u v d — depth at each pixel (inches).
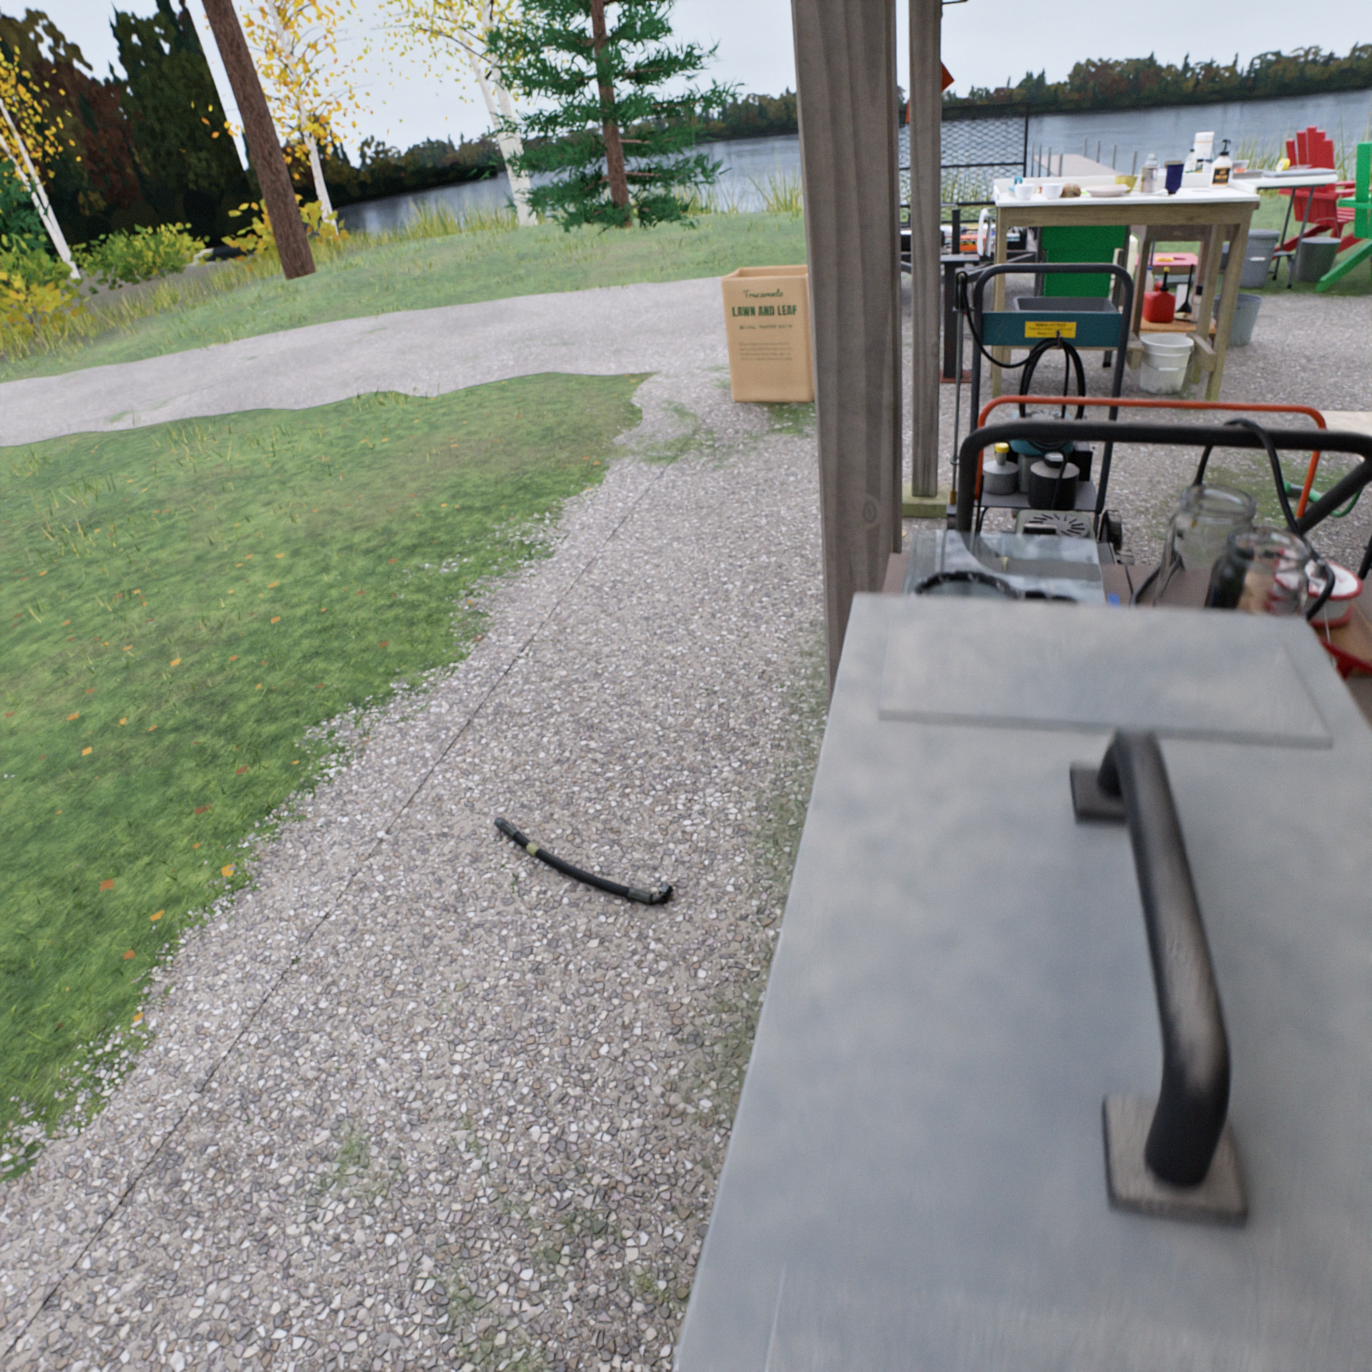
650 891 66.82
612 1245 45.07
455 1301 43.21
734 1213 7.65
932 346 102.85
